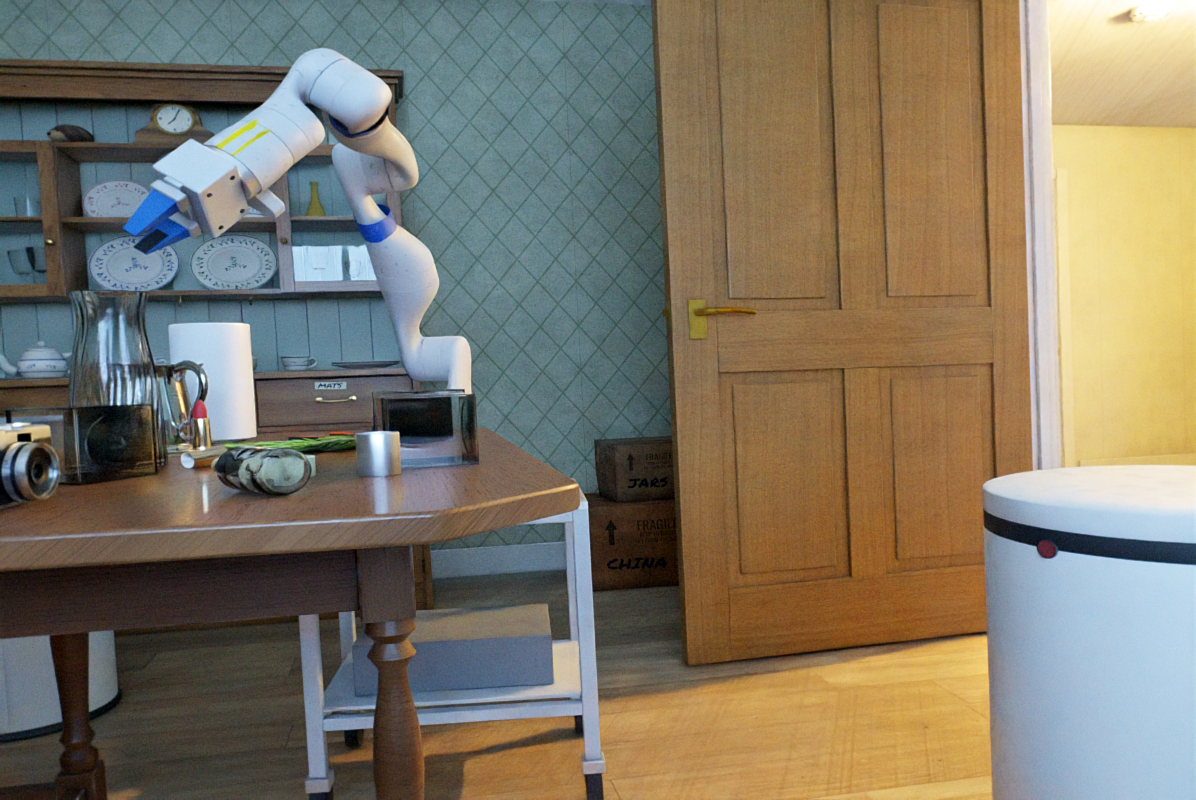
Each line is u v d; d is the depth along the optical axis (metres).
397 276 1.417
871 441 2.250
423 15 3.123
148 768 1.694
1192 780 0.757
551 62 3.212
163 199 0.883
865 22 2.208
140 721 1.932
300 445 0.991
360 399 2.686
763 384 2.181
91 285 2.925
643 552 2.954
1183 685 0.756
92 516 0.568
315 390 2.661
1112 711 0.790
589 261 3.264
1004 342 2.331
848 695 1.947
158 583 0.743
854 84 2.206
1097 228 5.237
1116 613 0.782
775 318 2.177
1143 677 0.772
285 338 3.044
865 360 2.238
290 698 2.041
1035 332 2.399
